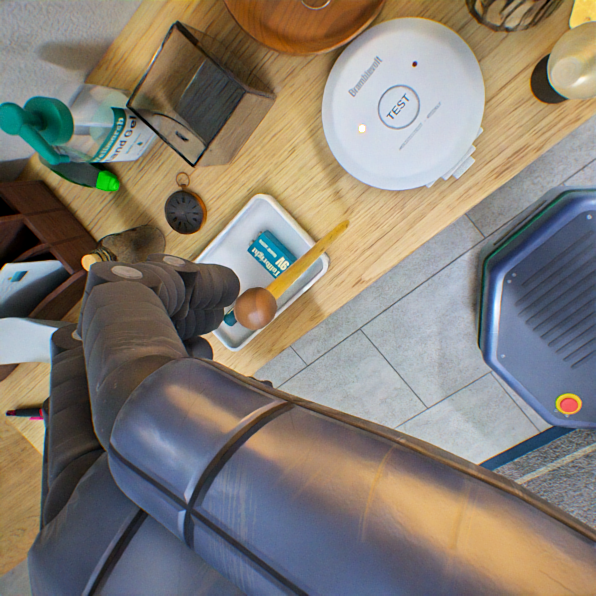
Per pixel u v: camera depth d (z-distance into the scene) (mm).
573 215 898
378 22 398
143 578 54
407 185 401
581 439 1272
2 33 366
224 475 50
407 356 1333
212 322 144
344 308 1338
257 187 468
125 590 54
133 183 502
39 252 466
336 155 410
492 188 414
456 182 420
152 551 55
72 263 485
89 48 447
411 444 53
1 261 519
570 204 901
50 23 390
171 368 60
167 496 53
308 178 453
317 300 488
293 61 425
